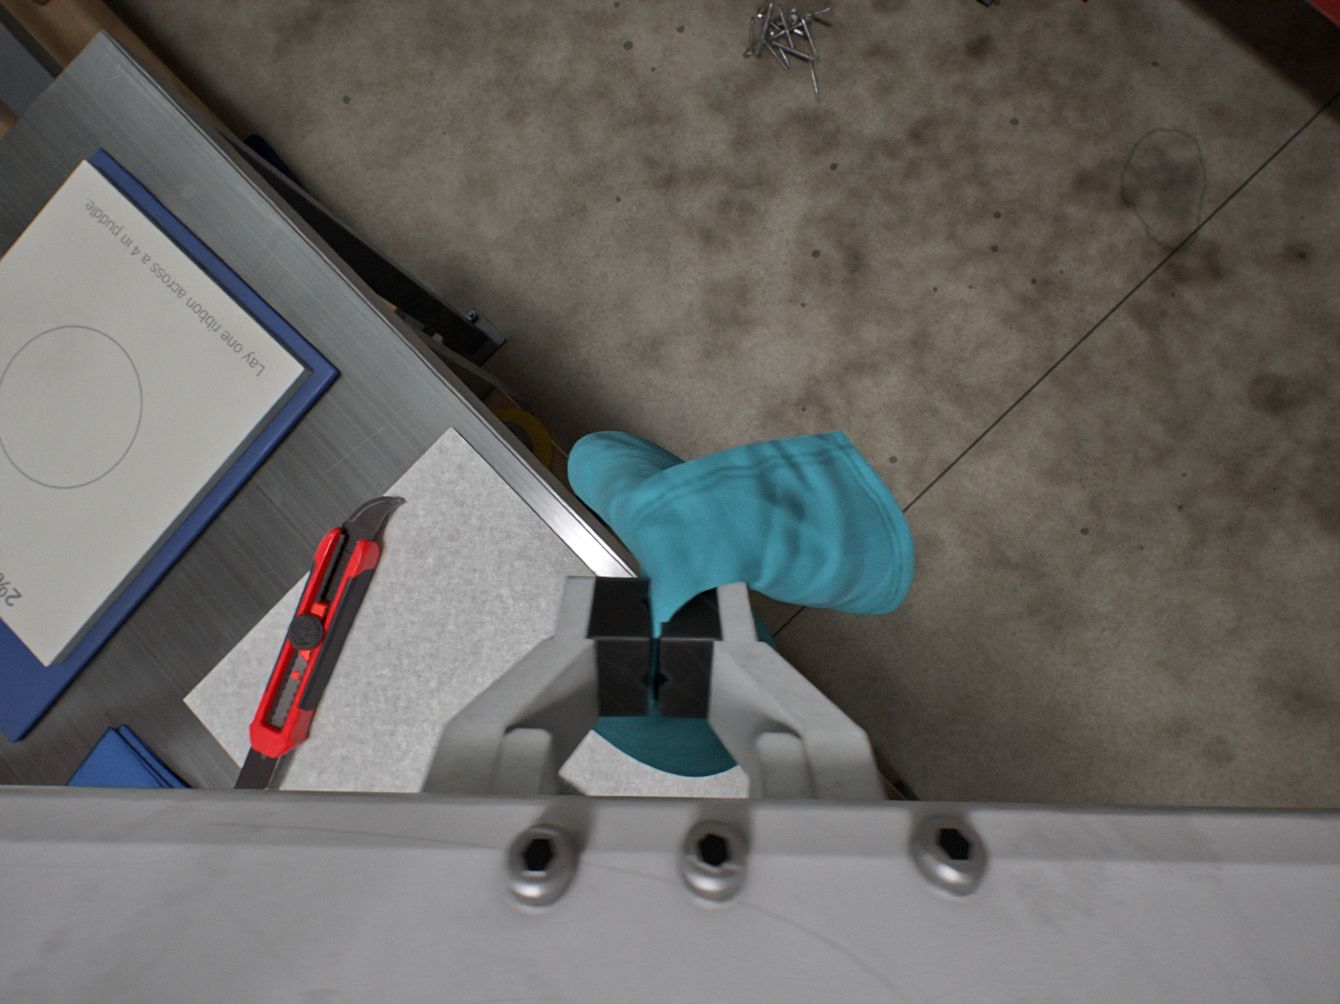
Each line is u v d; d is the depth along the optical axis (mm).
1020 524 1137
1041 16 1166
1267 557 1090
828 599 122
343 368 370
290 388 360
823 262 1193
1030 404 1143
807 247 1198
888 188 1185
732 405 1202
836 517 121
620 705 99
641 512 110
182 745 372
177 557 374
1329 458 1086
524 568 350
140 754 371
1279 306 1103
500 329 1258
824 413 1182
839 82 1203
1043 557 1130
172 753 372
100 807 59
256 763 347
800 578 112
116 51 395
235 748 365
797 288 1197
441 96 1291
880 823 59
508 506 352
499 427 376
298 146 1322
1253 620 1089
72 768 379
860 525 124
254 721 344
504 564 351
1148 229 1132
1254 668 1086
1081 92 1154
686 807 60
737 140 1220
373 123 1306
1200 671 1095
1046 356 1143
